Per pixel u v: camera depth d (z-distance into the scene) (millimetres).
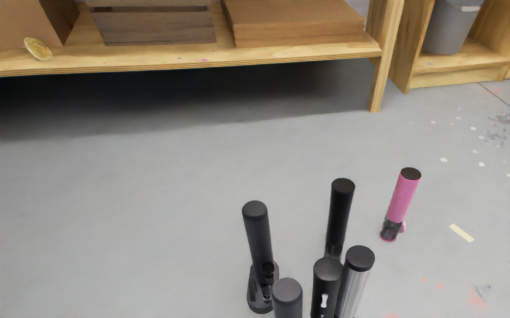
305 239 813
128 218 834
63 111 1149
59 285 697
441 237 840
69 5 1065
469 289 739
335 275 450
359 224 856
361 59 1593
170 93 1279
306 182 959
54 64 878
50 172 935
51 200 862
